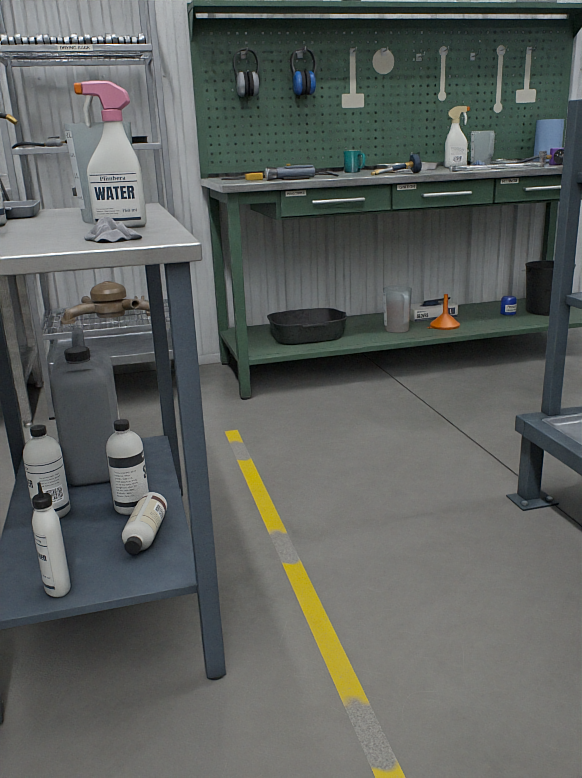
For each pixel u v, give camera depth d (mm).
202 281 3411
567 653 1485
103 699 1411
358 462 2395
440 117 3403
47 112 3006
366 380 3200
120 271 3278
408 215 3572
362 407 2882
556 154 3146
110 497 1758
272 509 2110
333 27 3146
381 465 2367
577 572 1755
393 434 2609
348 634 1567
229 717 1354
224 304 3397
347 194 2843
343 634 1568
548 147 3422
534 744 1268
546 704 1356
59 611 1337
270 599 1698
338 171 3410
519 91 3463
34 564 1486
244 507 2130
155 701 1400
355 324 3454
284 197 2781
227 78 3100
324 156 3320
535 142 3472
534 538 1908
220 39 3043
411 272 3673
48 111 3006
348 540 1933
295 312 3355
